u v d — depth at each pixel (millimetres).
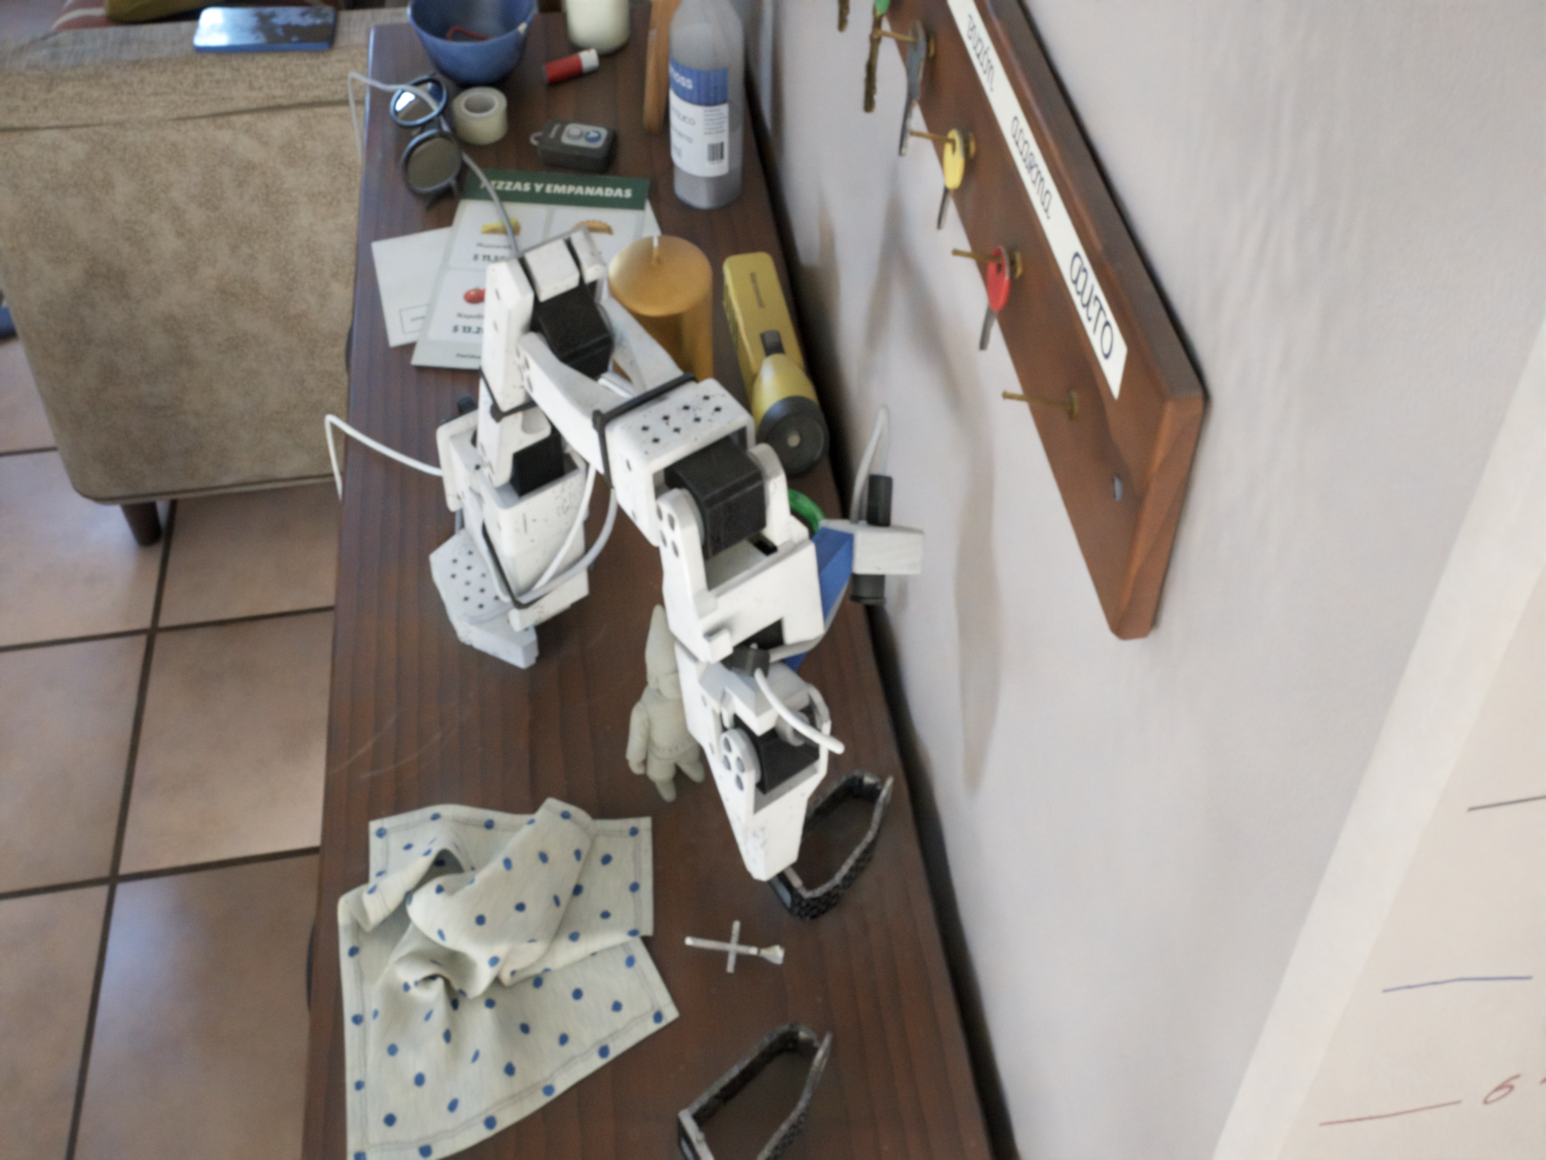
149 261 1737
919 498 786
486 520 799
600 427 600
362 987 724
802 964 742
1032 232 516
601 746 822
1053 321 501
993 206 560
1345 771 360
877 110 812
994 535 649
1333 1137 440
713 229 1125
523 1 1244
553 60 1242
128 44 1666
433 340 1030
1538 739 334
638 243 919
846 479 994
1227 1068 444
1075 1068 594
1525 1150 471
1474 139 290
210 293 1776
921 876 776
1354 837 361
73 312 1756
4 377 2256
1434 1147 457
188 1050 1593
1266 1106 427
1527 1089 444
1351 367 342
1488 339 291
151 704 1879
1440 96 300
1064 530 554
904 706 866
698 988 732
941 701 773
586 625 876
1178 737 462
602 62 1271
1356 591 348
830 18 923
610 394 624
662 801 800
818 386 1076
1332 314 349
